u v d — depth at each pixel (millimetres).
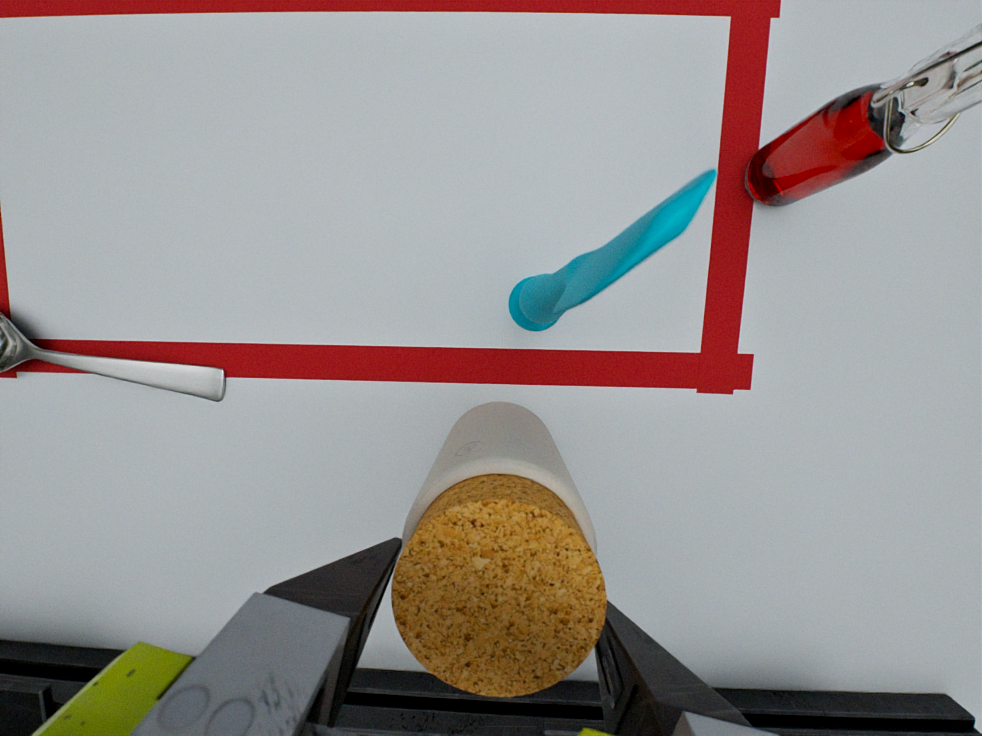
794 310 215
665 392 223
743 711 226
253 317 227
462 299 222
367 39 208
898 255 210
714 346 219
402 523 238
